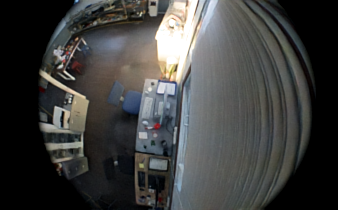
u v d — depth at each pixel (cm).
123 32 302.0
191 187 28.9
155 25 326.0
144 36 303.7
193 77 55.9
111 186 168.5
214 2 25.5
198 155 31.6
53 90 197.0
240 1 12.7
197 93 44.3
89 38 282.1
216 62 27.4
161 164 149.4
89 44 273.6
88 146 190.8
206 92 33.8
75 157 135.3
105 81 246.6
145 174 140.4
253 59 12.7
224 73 23.1
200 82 41.3
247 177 9.1
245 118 14.9
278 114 7.9
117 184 175.5
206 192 18.2
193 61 59.0
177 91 186.5
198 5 83.2
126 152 199.5
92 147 193.1
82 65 232.0
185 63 143.4
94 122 213.4
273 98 8.7
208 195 16.8
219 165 18.1
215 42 28.8
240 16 13.7
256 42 11.3
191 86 57.0
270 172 6.0
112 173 129.8
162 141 160.3
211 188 17.4
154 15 340.1
